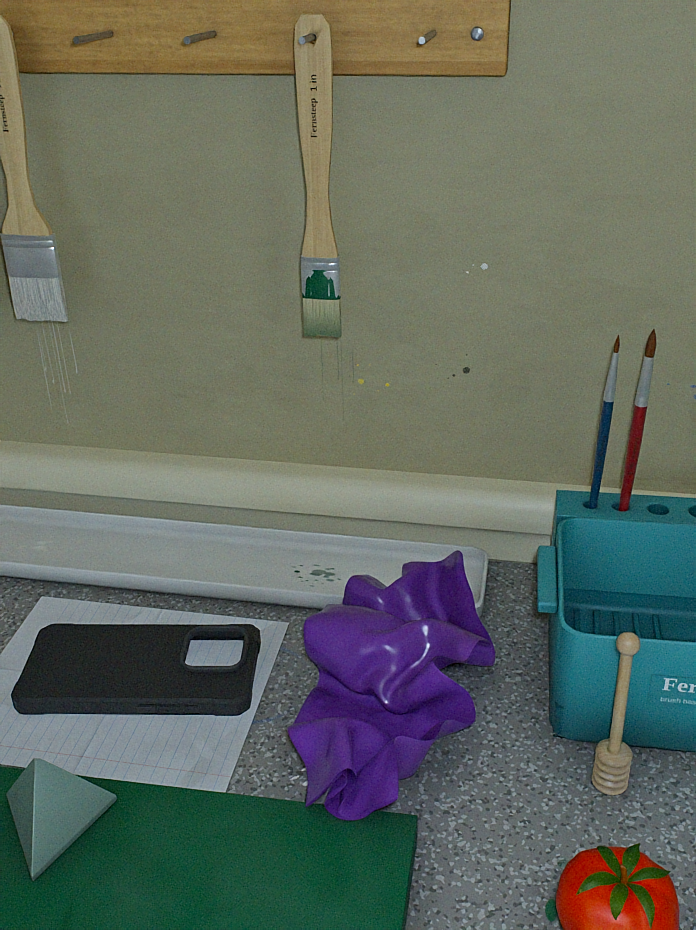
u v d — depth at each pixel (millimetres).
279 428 796
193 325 765
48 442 847
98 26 649
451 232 690
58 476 828
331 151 678
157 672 665
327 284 672
